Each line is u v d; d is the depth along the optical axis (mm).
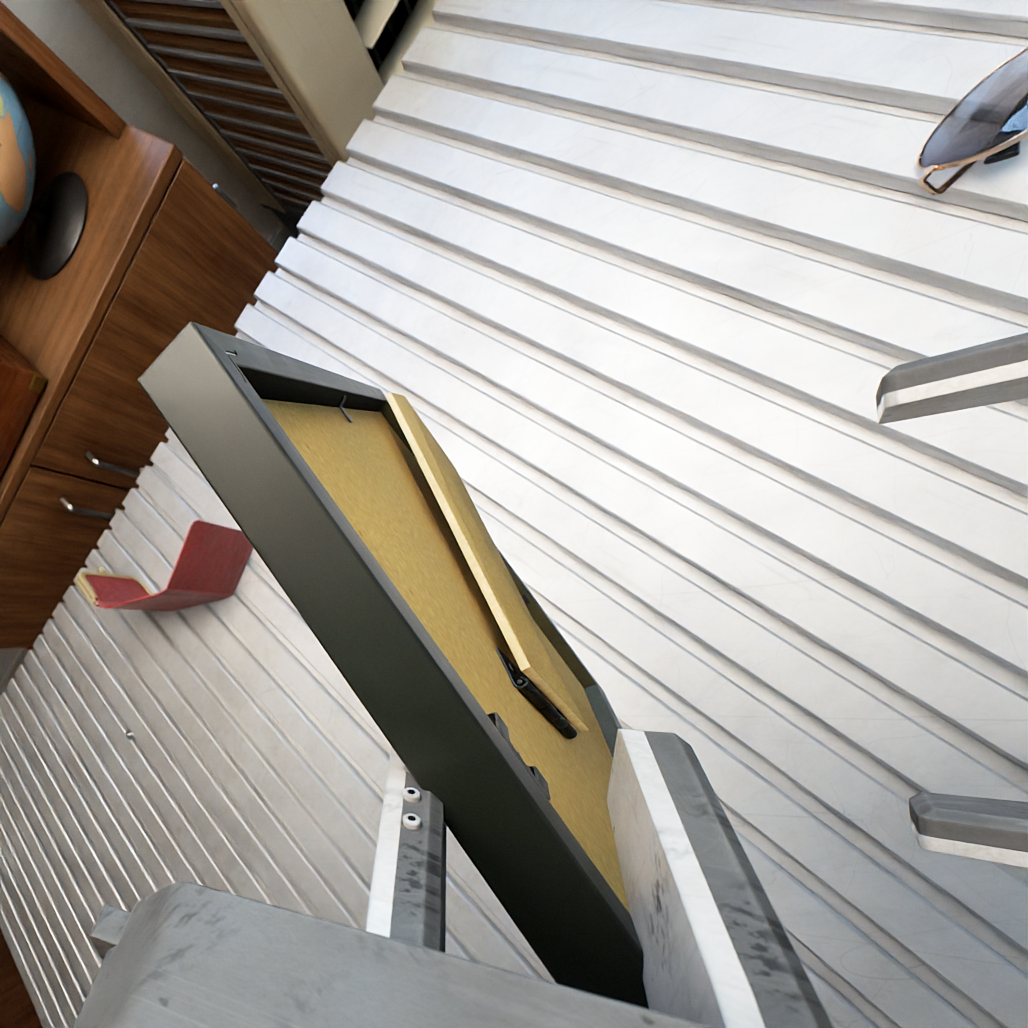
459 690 93
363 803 504
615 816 103
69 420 836
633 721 378
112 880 739
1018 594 285
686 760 90
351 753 511
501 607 170
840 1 316
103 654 739
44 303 796
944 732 300
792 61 327
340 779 518
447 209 453
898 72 302
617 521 391
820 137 320
